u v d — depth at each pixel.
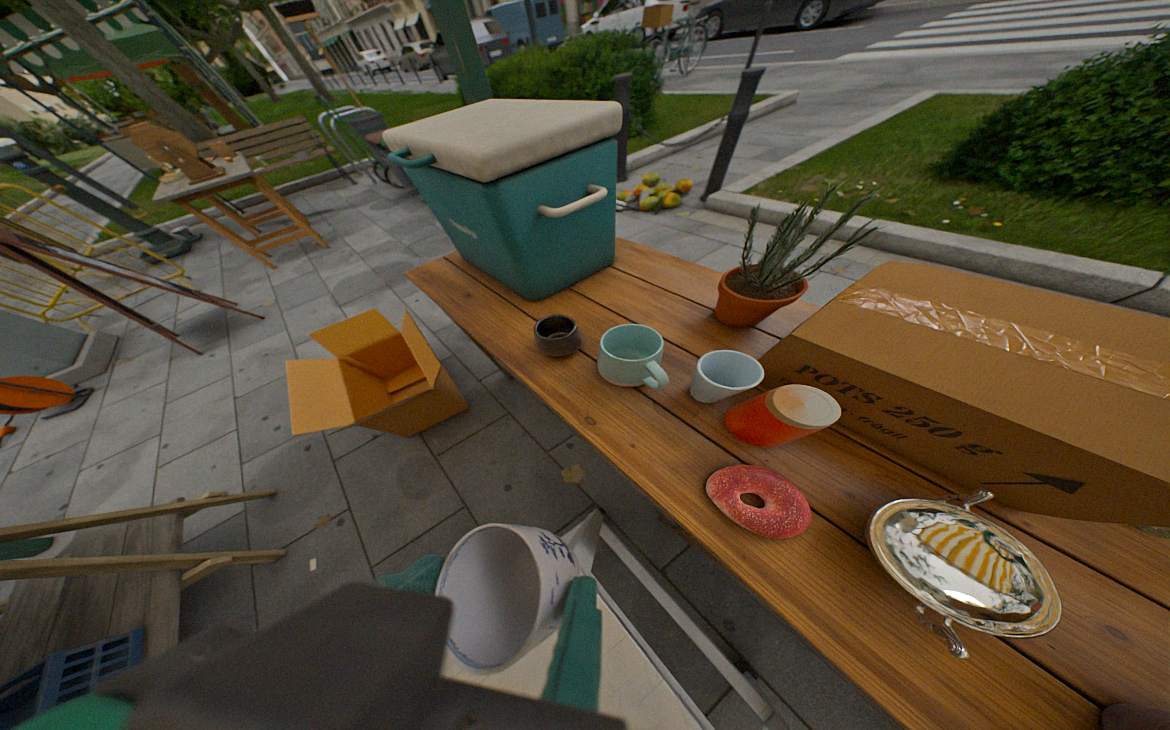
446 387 1.238
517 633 0.133
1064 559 0.250
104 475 1.394
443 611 0.061
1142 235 1.225
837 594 0.257
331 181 4.241
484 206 0.391
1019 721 0.204
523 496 1.048
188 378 1.778
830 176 1.966
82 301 2.608
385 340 1.296
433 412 1.199
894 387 0.262
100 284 3.000
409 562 0.968
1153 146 1.222
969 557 0.246
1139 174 1.278
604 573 0.872
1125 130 1.238
